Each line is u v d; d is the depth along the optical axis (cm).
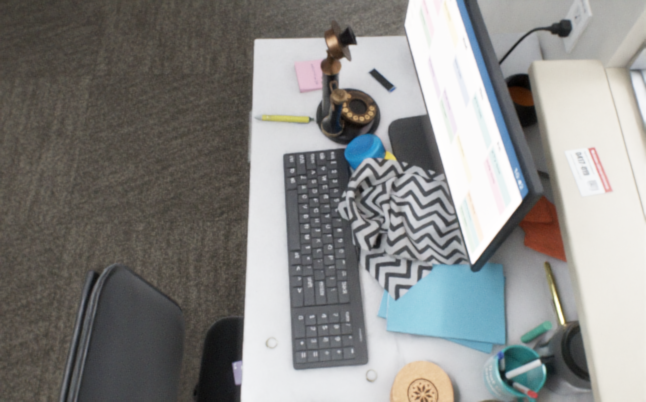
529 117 120.8
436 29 98.8
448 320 105.1
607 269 89.4
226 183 202.3
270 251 113.6
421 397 96.2
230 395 128.5
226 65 223.8
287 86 130.2
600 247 90.9
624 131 99.6
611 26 102.6
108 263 190.5
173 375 109.5
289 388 102.8
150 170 204.9
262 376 103.7
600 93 103.0
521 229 114.9
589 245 91.1
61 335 180.8
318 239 112.3
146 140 210.1
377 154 115.2
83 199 200.4
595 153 97.8
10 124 213.7
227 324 136.4
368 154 114.7
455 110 94.6
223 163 205.7
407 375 97.7
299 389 102.7
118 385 88.2
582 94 102.9
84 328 85.5
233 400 128.0
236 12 234.8
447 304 106.4
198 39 229.2
